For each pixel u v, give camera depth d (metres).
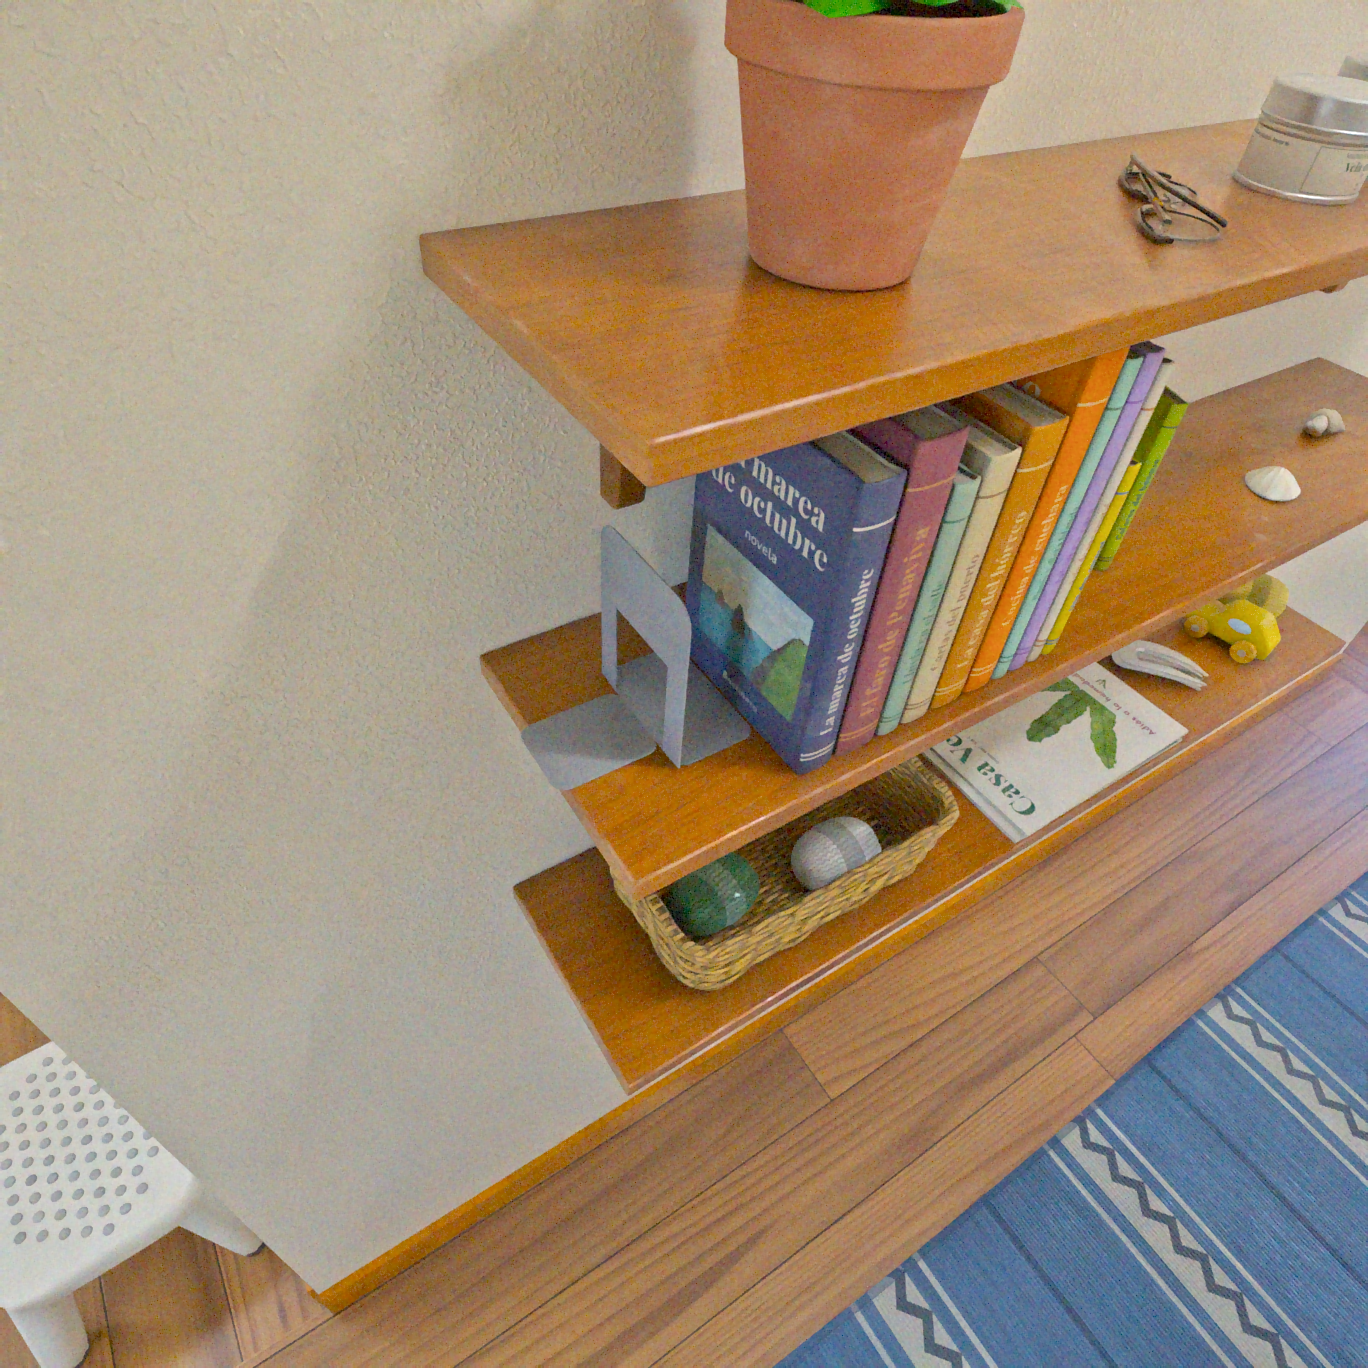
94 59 0.332
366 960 0.790
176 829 0.580
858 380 0.349
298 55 0.364
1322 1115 1.548
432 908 0.795
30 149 0.338
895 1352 1.272
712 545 0.557
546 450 0.553
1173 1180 1.458
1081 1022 1.646
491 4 0.390
